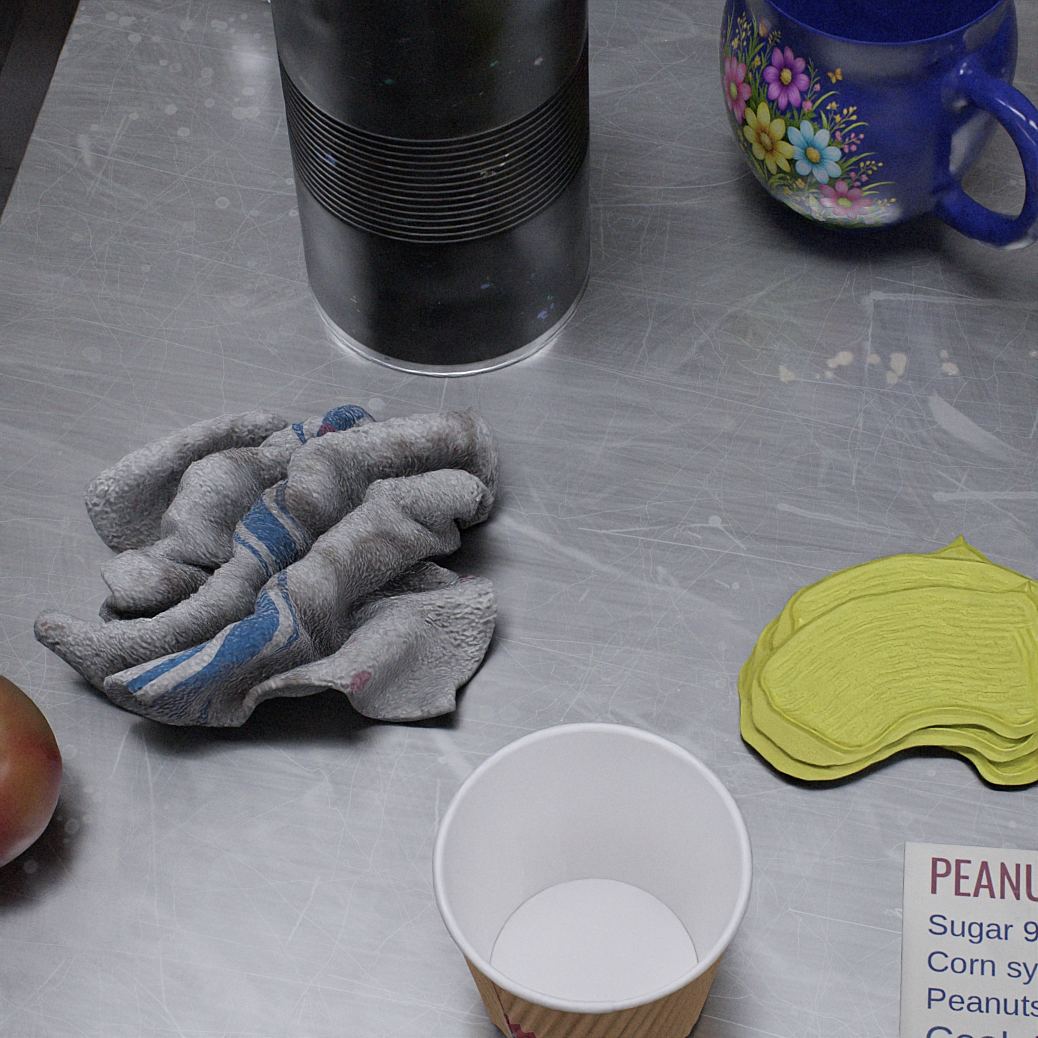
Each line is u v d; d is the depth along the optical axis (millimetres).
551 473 1042
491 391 1060
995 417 1049
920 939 945
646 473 1040
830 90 1007
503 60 936
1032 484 1034
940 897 952
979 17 985
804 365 1062
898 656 983
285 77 982
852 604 994
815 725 974
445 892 869
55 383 1067
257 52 1146
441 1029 935
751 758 981
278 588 966
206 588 979
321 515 992
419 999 940
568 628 1009
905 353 1064
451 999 940
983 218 1046
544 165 992
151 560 994
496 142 966
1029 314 1071
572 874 950
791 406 1053
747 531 1027
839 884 957
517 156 977
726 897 894
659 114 1124
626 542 1026
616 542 1026
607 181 1108
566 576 1020
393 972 945
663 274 1085
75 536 1033
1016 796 971
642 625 1009
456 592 991
